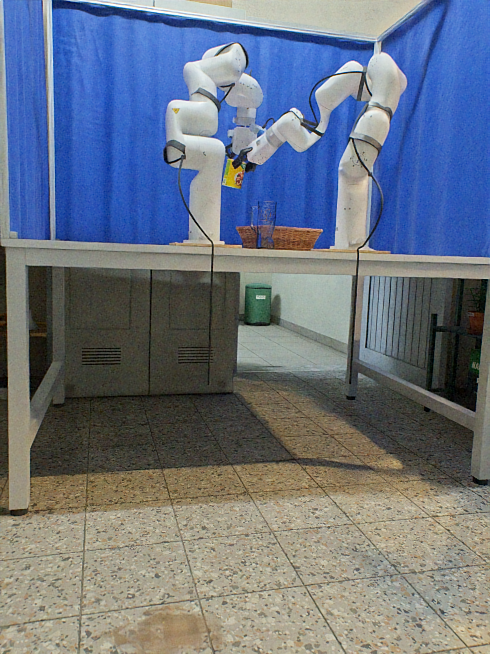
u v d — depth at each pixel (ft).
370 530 5.135
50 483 5.887
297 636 3.692
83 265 5.003
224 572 4.376
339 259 5.550
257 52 8.839
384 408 9.286
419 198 7.891
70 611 3.862
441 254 7.331
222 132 8.872
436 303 9.522
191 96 5.451
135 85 8.484
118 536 4.859
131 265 5.098
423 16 7.973
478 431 6.267
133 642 3.579
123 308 9.111
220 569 4.414
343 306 14.578
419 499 5.839
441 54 7.517
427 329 9.830
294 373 11.736
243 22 8.628
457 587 4.320
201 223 5.370
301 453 7.029
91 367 9.105
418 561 4.655
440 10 7.547
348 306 14.289
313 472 6.433
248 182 9.044
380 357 11.376
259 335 16.987
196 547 4.723
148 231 8.863
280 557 4.619
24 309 4.941
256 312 19.119
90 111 8.413
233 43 5.834
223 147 5.371
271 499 5.687
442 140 7.424
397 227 8.547
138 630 3.689
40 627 3.699
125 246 5.032
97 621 3.769
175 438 7.408
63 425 7.786
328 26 11.197
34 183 6.815
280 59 8.928
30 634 3.633
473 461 6.353
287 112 6.458
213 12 8.870
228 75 5.603
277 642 3.629
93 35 8.293
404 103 8.436
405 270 5.725
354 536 5.013
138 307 9.172
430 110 7.705
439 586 4.321
